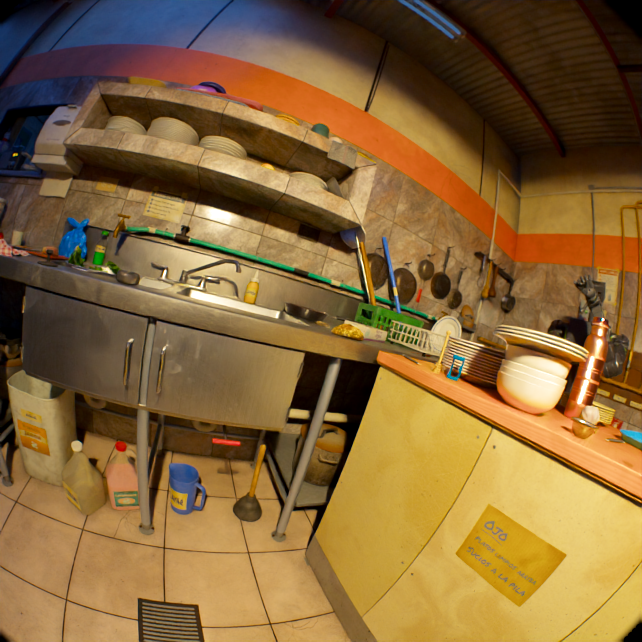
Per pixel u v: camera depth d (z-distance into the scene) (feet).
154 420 3.761
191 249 3.603
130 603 1.188
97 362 1.802
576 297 4.697
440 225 5.328
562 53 1.627
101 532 1.855
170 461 3.814
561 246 5.176
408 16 3.005
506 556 0.879
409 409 2.032
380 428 2.286
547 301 5.549
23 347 1.454
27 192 2.276
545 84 2.925
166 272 3.461
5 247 1.271
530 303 6.071
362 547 1.964
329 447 3.387
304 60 3.683
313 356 4.779
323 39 3.643
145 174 3.079
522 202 6.455
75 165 2.465
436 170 5.079
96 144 2.053
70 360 1.691
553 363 1.134
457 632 0.782
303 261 4.385
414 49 4.100
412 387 2.066
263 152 3.558
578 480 0.725
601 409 1.304
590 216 4.190
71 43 1.487
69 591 0.849
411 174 4.857
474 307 6.228
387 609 1.375
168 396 2.096
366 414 2.523
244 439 4.594
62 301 1.590
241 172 2.864
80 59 1.798
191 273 3.552
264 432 4.447
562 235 5.132
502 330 1.418
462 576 1.048
